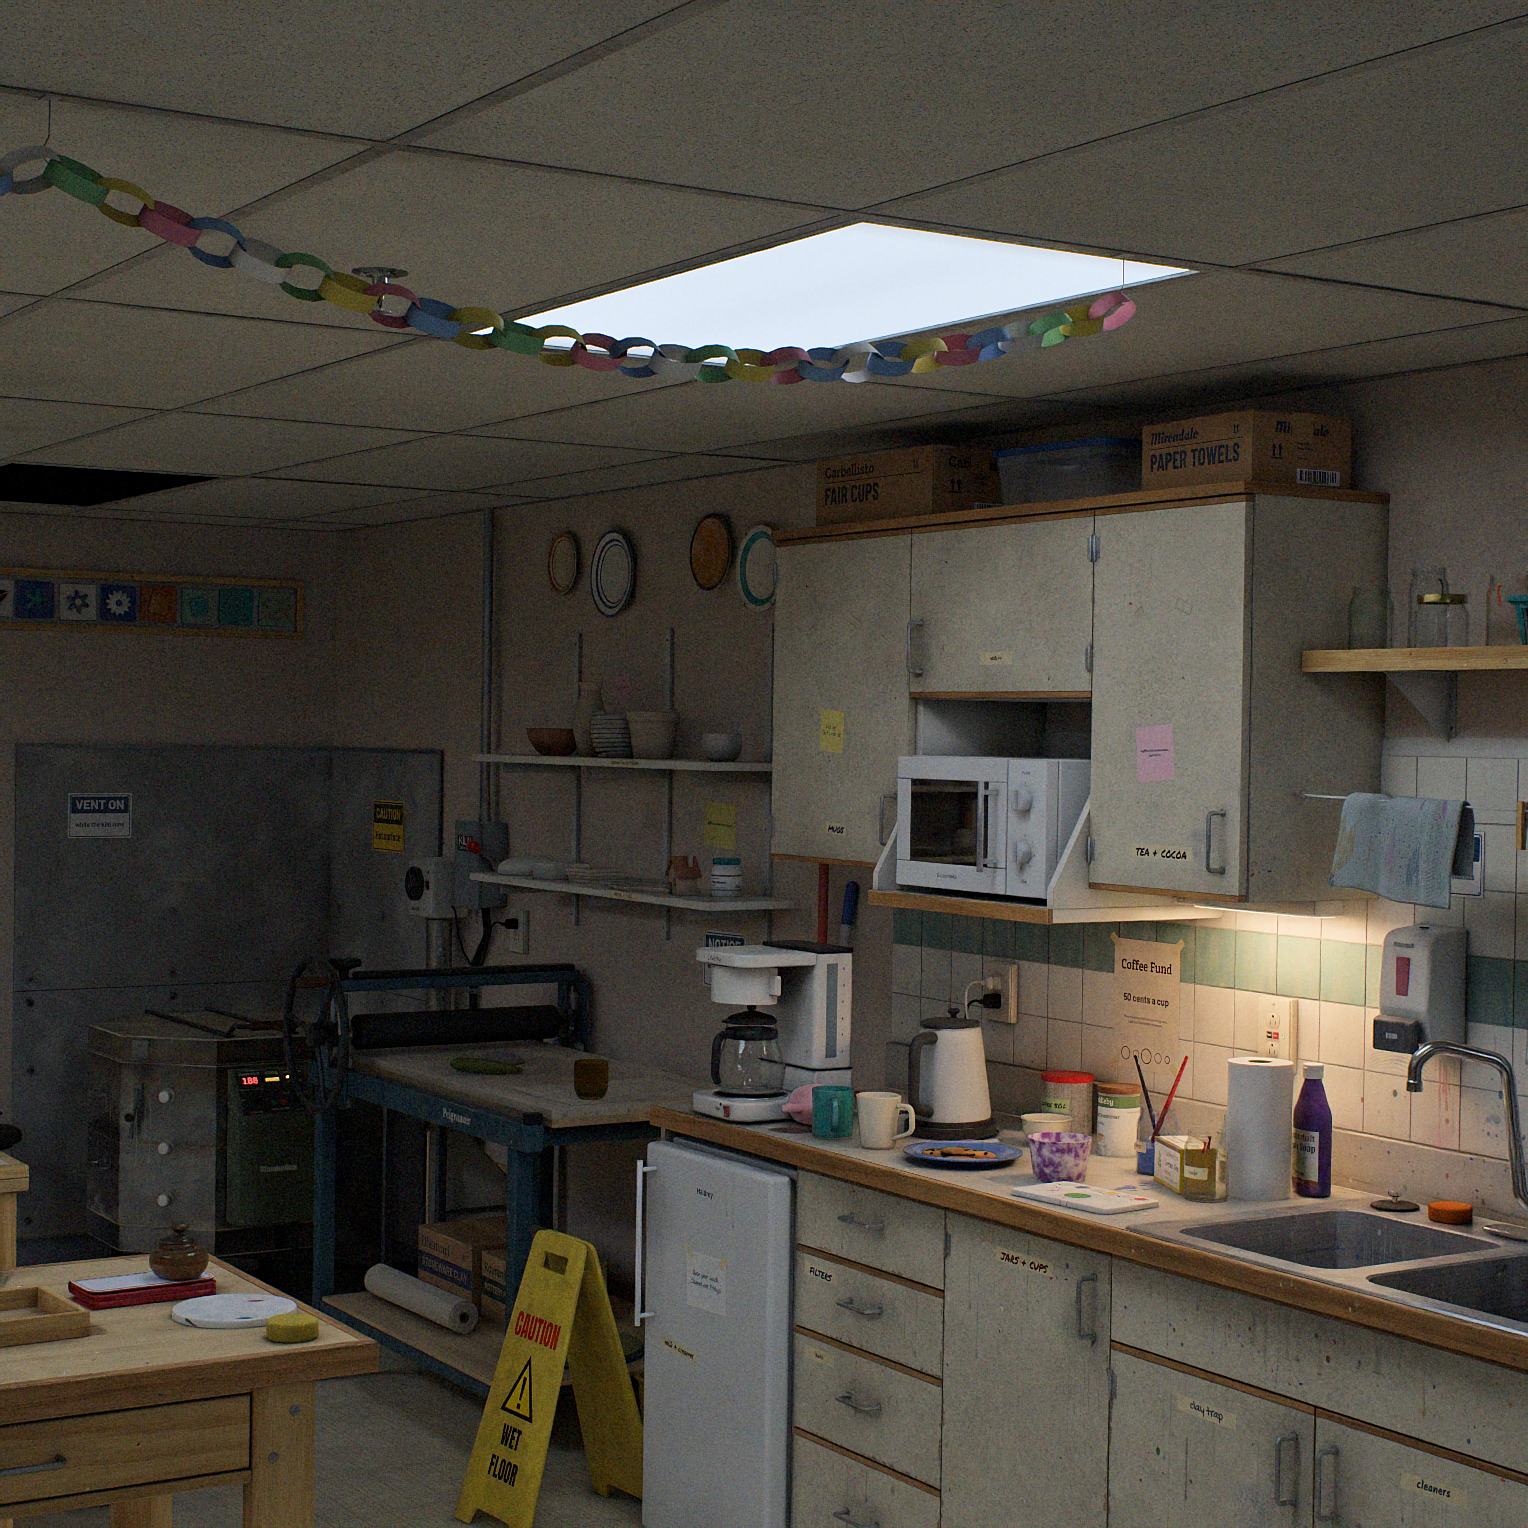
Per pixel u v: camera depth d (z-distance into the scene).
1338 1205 4.272
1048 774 4.567
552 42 2.330
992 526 4.798
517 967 6.729
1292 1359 3.747
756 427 5.258
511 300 3.744
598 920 6.787
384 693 7.975
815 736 5.305
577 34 2.302
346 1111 7.488
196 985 8.060
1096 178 2.864
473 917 7.403
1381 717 4.393
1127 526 4.469
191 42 2.342
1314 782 4.311
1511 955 4.150
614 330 4.029
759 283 3.585
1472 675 4.232
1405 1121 4.343
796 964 5.104
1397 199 2.949
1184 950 4.817
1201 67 2.384
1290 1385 3.750
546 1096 5.812
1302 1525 3.728
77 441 5.731
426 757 7.667
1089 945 5.054
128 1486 3.323
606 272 3.503
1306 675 4.296
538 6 2.212
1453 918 4.255
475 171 2.877
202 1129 7.118
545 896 7.046
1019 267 3.432
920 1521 4.532
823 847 5.277
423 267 3.473
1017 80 2.441
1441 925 4.271
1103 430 5.038
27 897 7.769
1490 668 3.935
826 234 3.225
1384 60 2.344
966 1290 4.421
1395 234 3.148
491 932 7.329
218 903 8.094
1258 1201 4.310
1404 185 2.872
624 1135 5.769
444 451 5.847
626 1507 5.539
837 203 3.024
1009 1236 4.319
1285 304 3.675
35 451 5.943
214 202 3.073
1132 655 4.456
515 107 2.579
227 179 2.941
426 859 7.410
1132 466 4.963
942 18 2.234
